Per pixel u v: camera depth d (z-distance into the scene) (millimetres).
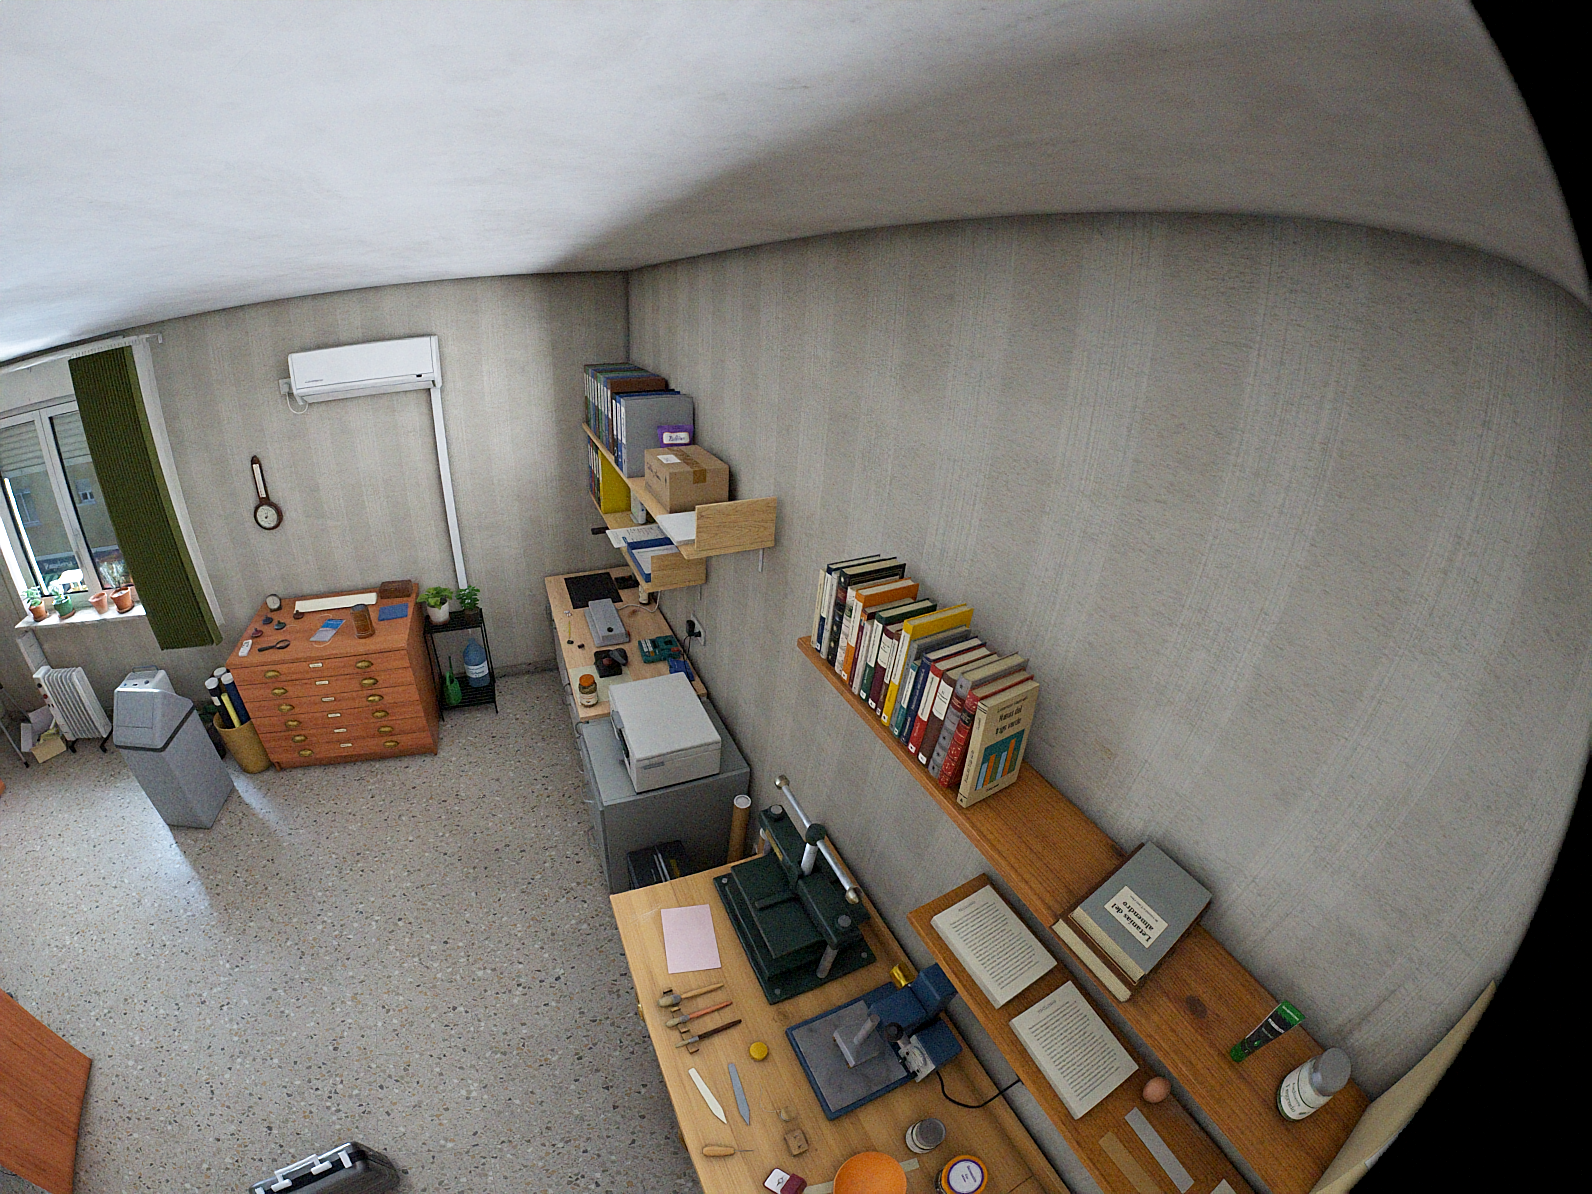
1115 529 654
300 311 2593
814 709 1589
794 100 379
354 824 2497
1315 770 359
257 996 1546
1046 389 744
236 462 2747
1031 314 744
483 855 2408
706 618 2459
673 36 275
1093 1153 369
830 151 522
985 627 926
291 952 1775
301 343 2654
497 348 3001
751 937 1242
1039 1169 568
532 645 3747
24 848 1767
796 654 1673
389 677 2749
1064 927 511
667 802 2021
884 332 1105
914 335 1018
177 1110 982
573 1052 1557
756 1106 863
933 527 1044
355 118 357
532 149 520
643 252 1865
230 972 1608
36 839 1854
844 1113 809
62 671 2451
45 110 173
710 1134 809
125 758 2042
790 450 1574
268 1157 959
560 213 957
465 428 3108
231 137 328
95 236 471
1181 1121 347
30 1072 657
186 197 447
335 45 233
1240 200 358
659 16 249
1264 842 406
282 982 1635
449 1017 1642
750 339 1719
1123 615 648
